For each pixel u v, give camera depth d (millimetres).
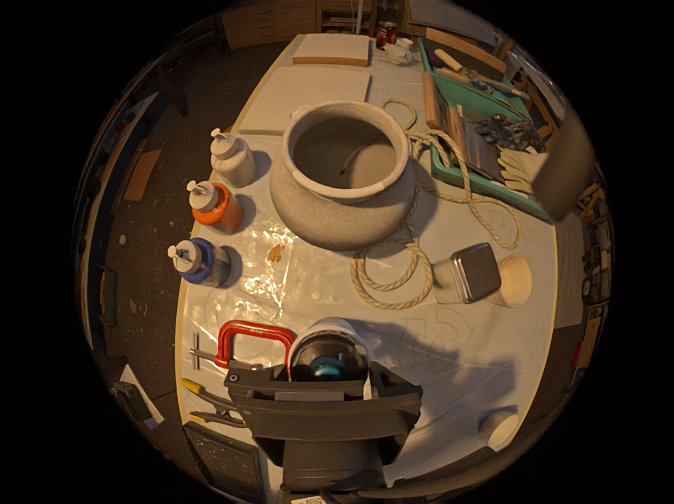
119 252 1075
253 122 413
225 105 1325
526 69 588
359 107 252
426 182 415
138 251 1086
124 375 288
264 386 121
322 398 118
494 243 396
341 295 369
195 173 1200
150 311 1015
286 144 230
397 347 354
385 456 117
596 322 760
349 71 456
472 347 354
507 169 407
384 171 374
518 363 345
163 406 873
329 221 259
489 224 403
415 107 459
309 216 261
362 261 370
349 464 76
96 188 672
